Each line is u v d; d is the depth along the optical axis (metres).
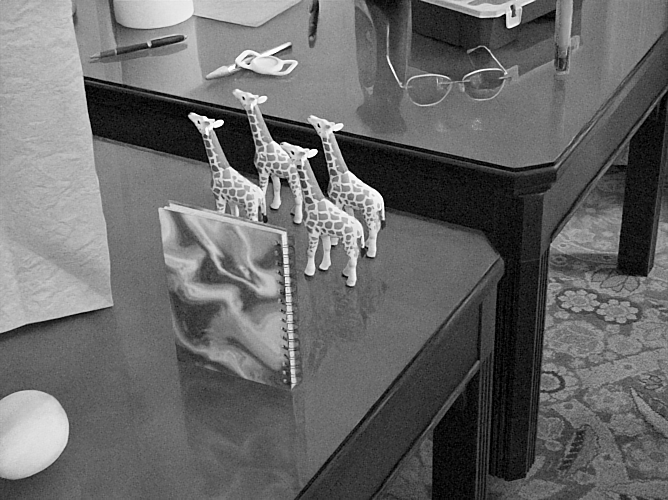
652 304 1.826
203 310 0.963
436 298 1.082
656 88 1.665
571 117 1.390
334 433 0.929
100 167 1.320
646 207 1.833
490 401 1.235
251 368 0.972
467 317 1.081
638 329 1.773
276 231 0.898
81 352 1.029
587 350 1.733
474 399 1.202
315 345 1.027
